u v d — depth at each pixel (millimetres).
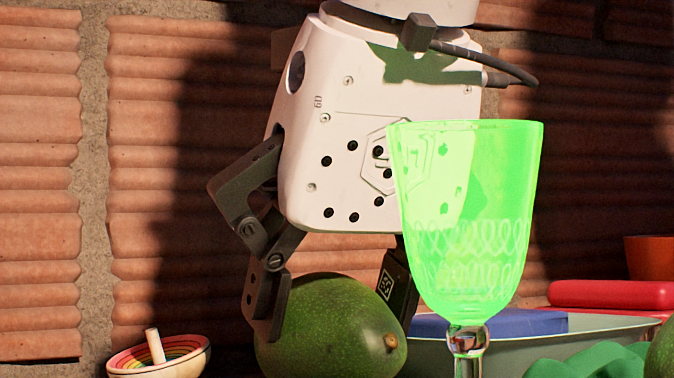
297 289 710
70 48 801
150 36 836
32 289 781
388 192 674
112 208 818
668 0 1153
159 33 840
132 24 825
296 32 718
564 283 958
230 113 868
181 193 847
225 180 661
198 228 853
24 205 779
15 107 775
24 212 781
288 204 658
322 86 640
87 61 816
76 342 797
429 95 662
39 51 788
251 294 695
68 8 807
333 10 664
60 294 791
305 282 713
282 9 904
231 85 872
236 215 668
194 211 854
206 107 859
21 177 777
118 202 817
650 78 1135
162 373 730
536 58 1045
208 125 859
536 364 655
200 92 855
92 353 813
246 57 879
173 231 841
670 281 916
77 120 801
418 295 734
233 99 872
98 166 817
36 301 782
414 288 721
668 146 1145
